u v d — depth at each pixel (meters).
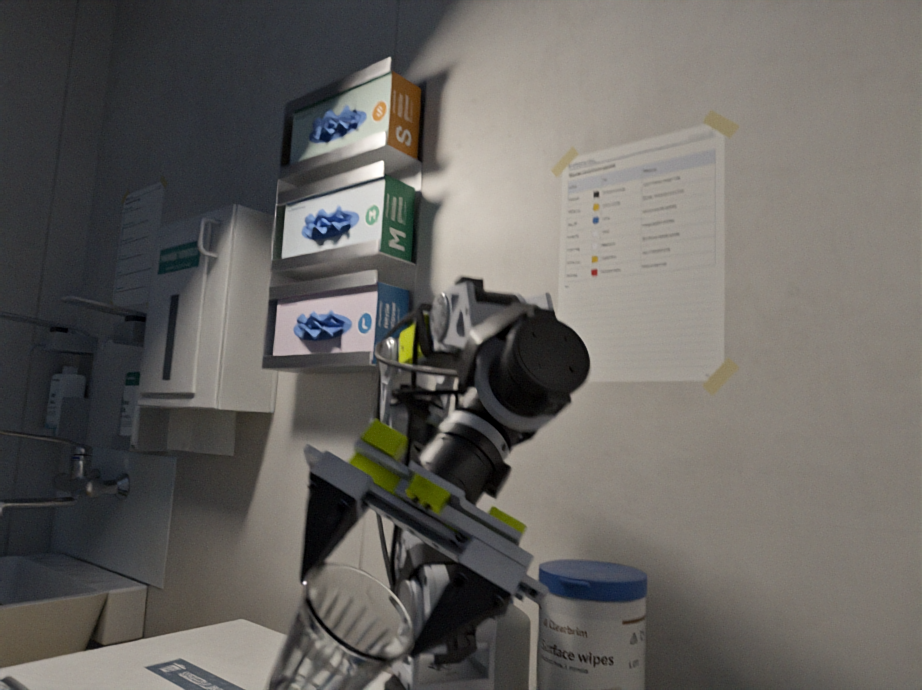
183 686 0.784
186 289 1.224
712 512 0.714
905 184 0.641
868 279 0.650
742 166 0.742
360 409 1.079
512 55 0.973
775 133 0.724
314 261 1.067
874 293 0.646
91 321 1.777
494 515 0.498
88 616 1.313
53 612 1.261
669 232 0.784
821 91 0.700
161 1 1.759
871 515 0.624
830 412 0.656
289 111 1.166
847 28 0.692
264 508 1.203
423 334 0.627
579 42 0.901
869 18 0.680
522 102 0.950
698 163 0.773
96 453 1.649
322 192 1.077
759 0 0.754
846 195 0.672
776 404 0.688
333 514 0.473
